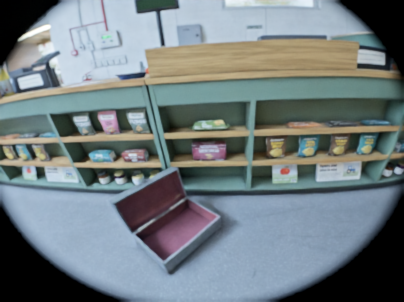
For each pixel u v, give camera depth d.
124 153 1.084
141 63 2.436
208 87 0.806
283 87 0.780
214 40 2.382
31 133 1.142
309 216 0.957
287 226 0.913
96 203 1.186
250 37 2.320
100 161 1.130
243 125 1.032
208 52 0.732
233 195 1.187
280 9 2.106
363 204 0.971
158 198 0.982
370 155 0.962
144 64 2.612
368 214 0.890
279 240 0.838
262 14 2.162
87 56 2.593
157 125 0.923
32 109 0.930
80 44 2.485
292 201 1.084
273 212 1.018
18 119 1.134
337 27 2.127
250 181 1.066
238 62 0.743
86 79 2.643
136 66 2.634
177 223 0.968
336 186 1.044
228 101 0.832
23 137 1.082
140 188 0.832
